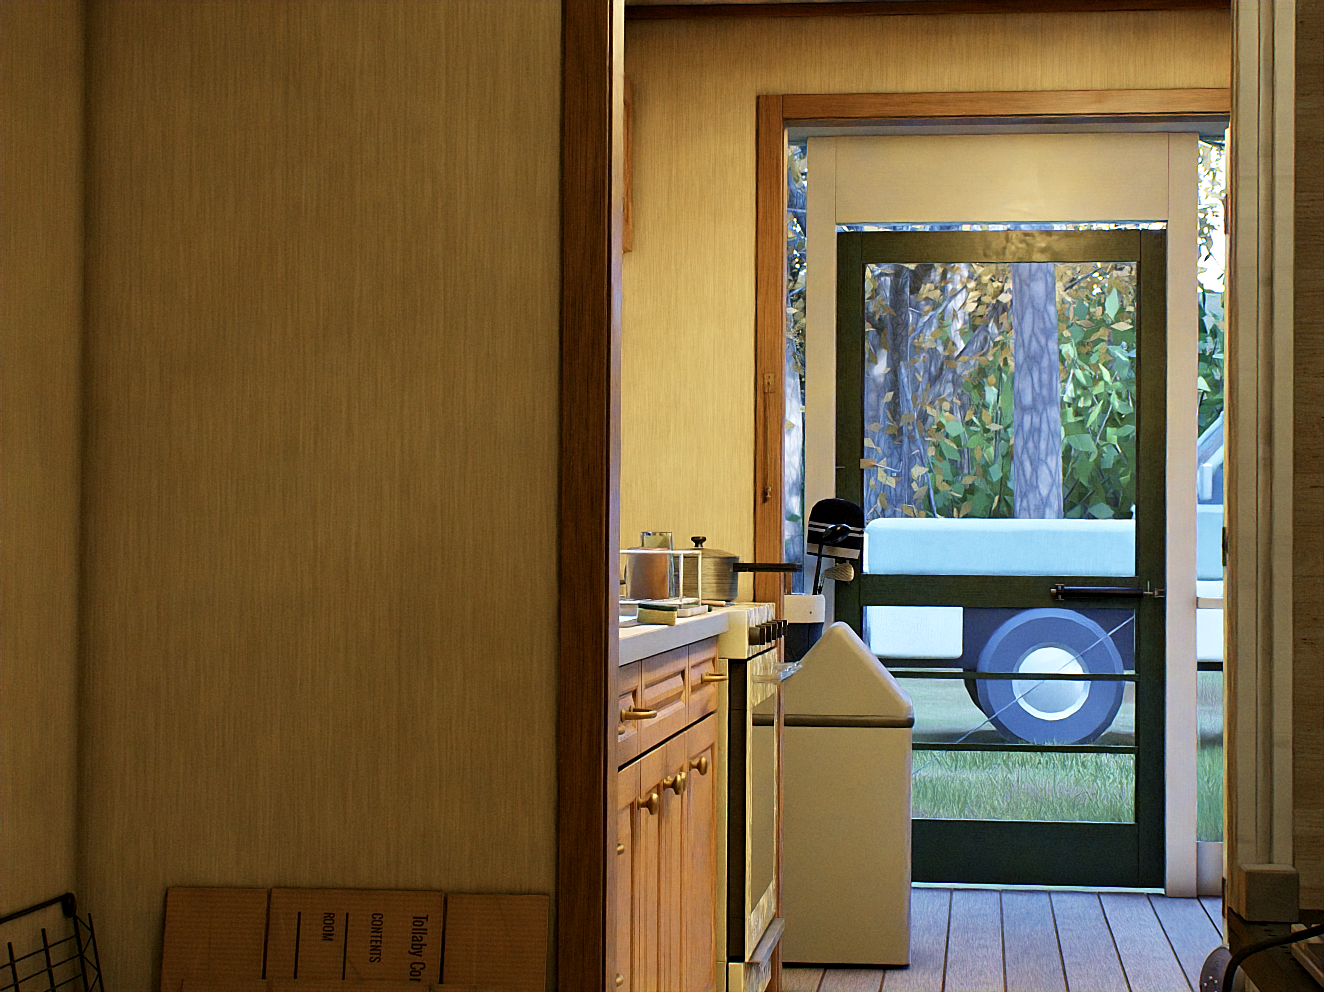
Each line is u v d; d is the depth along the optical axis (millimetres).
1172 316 8121
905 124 6298
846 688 6665
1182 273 8120
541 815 3361
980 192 8198
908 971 6629
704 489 6260
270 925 3382
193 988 3366
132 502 3433
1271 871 1835
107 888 3426
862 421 8333
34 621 3273
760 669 5731
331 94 3413
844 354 8331
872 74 6234
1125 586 8212
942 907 7814
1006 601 8254
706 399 6264
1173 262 8124
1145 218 8137
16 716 3215
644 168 6294
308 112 3416
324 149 3413
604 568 3351
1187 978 6579
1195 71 6145
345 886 3389
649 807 4163
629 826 4103
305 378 3409
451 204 3391
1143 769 8194
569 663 3348
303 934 3375
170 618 3424
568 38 3365
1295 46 1885
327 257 3409
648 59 6298
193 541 3422
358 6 3411
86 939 3428
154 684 3424
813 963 6743
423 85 3399
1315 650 1913
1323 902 1908
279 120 3420
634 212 6294
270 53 3424
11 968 3205
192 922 3395
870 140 8242
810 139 8265
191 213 3432
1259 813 1884
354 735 3392
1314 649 1913
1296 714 1913
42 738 3304
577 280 3358
